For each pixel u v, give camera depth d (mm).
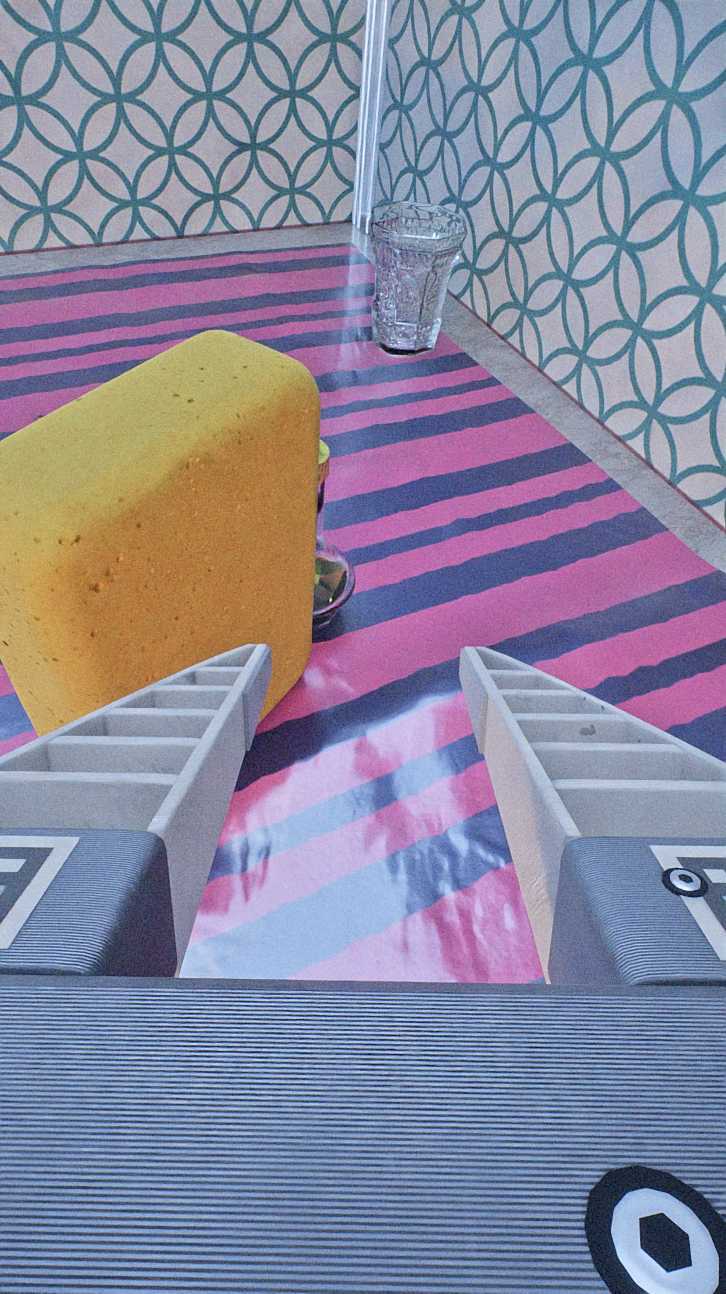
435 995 54
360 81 732
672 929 70
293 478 269
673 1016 52
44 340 602
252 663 157
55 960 66
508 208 612
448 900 315
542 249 589
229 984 55
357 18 690
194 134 701
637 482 538
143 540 208
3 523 184
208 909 304
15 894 74
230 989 54
